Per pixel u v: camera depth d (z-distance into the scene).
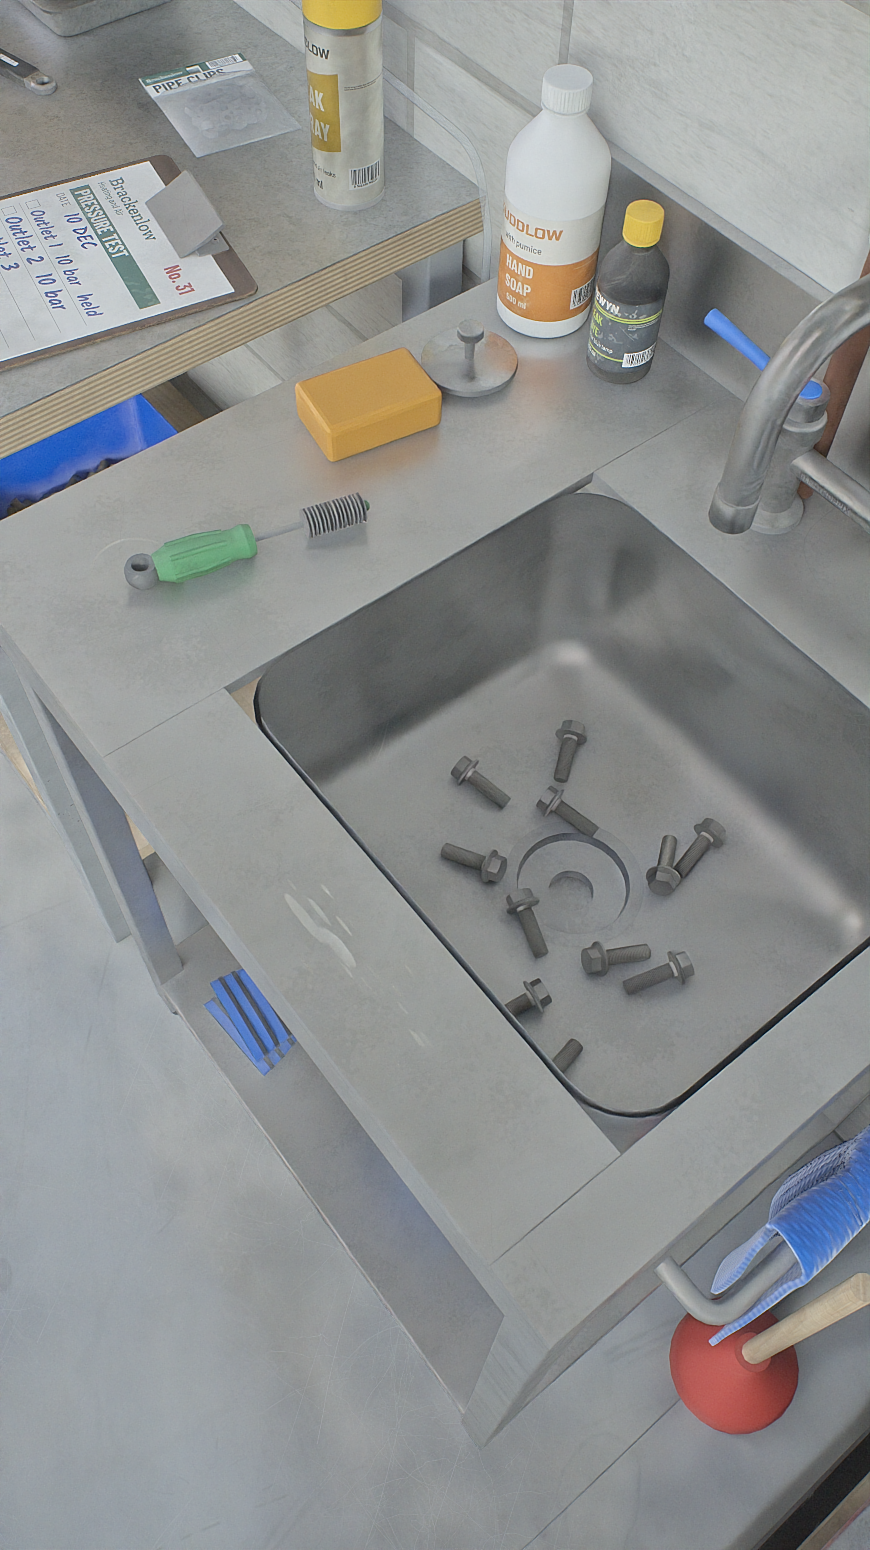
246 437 0.980
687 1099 0.703
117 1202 1.536
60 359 1.025
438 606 0.950
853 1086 1.391
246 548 0.893
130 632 0.874
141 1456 1.389
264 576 0.903
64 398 1.014
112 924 1.674
